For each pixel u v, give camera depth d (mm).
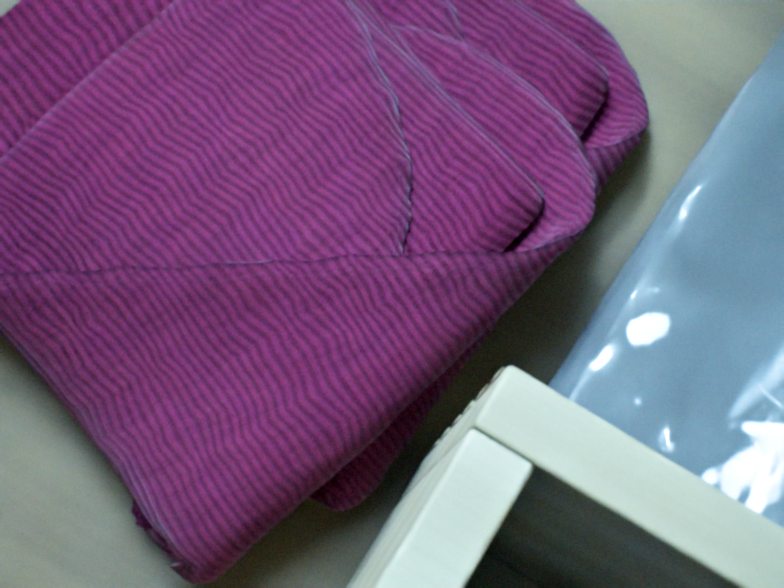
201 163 418
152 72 423
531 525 361
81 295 409
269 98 422
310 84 423
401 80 428
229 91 422
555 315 445
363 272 405
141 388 412
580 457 308
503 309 414
